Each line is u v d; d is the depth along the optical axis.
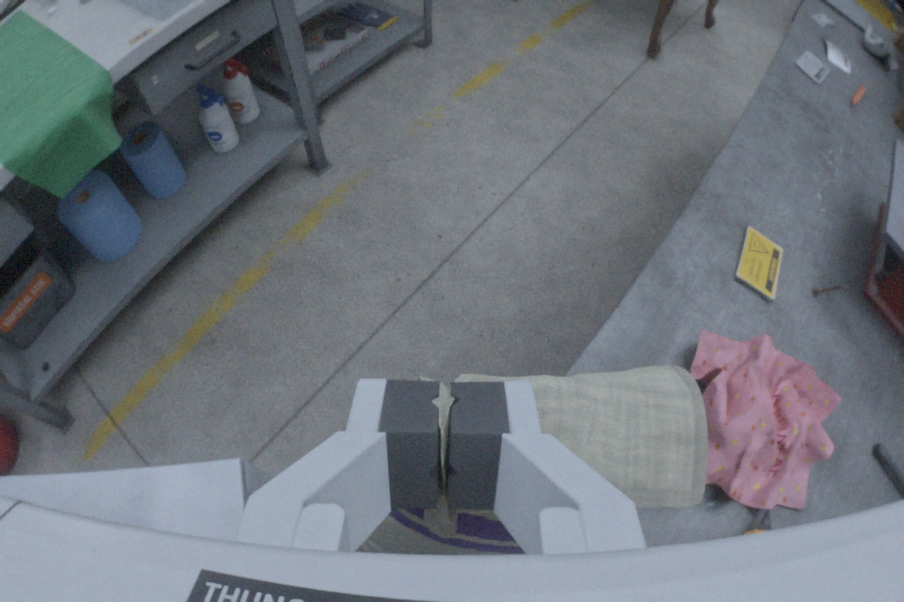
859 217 0.556
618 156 1.619
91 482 0.490
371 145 1.675
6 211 0.845
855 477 0.440
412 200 1.591
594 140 1.645
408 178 1.620
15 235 0.899
